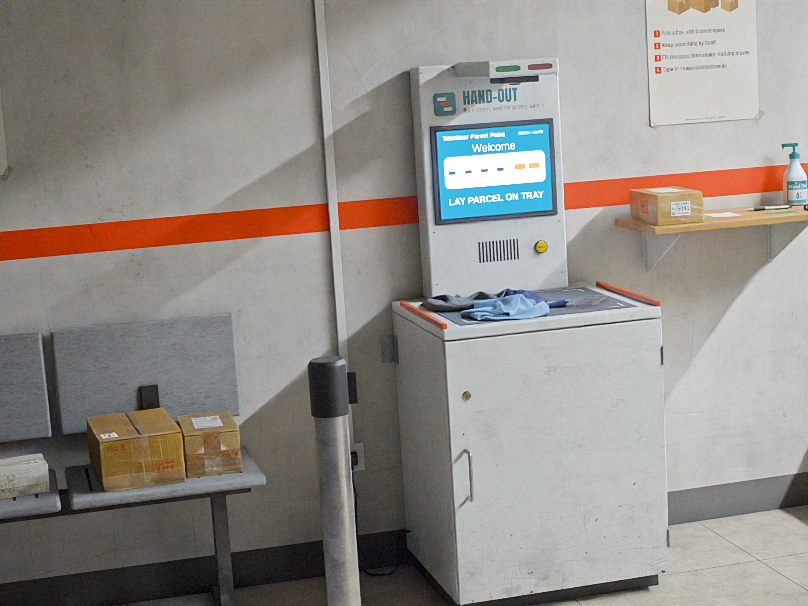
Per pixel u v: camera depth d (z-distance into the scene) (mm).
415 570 4598
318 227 4448
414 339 4312
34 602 4389
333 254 4455
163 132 4299
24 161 4214
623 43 4607
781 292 4856
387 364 4559
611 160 4649
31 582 4379
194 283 4380
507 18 4505
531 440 4117
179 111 4303
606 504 4200
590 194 4646
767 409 4901
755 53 4718
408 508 4584
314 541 4577
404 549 4653
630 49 4615
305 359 4494
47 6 4173
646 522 4238
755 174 4776
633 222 4554
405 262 4530
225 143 4348
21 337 4236
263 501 4521
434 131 4391
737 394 4866
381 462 4597
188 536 4478
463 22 4474
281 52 4352
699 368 4820
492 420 4081
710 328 4810
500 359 4063
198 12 4278
